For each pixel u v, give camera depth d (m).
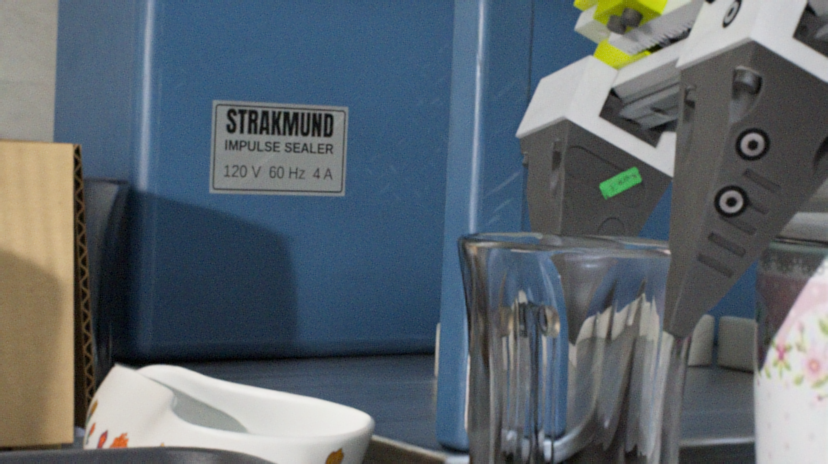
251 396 0.615
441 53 0.935
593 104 0.584
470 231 0.662
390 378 0.855
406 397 0.797
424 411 0.760
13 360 0.667
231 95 0.873
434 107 0.935
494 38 0.660
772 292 0.525
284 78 0.888
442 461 0.665
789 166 0.477
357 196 0.914
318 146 0.900
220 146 0.871
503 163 0.666
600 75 0.585
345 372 0.869
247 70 0.877
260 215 0.886
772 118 0.472
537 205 0.598
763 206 0.482
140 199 0.855
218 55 0.868
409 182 0.930
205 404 0.639
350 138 0.910
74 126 0.902
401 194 0.928
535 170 0.603
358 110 0.911
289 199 0.894
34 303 0.672
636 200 0.586
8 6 1.023
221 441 0.554
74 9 0.902
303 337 0.903
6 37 1.023
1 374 0.665
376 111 0.916
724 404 0.821
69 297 0.679
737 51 0.473
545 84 0.617
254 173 0.882
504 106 0.664
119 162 0.864
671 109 0.561
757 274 0.537
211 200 0.871
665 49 0.555
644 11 0.536
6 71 1.025
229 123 0.873
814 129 0.474
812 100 0.471
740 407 0.814
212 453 0.534
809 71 0.468
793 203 0.481
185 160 0.863
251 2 0.875
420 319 0.939
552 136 0.592
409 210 0.931
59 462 0.518
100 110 0.880
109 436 0.606
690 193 0.490
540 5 0.965
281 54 0.886
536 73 0.967
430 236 0.939
